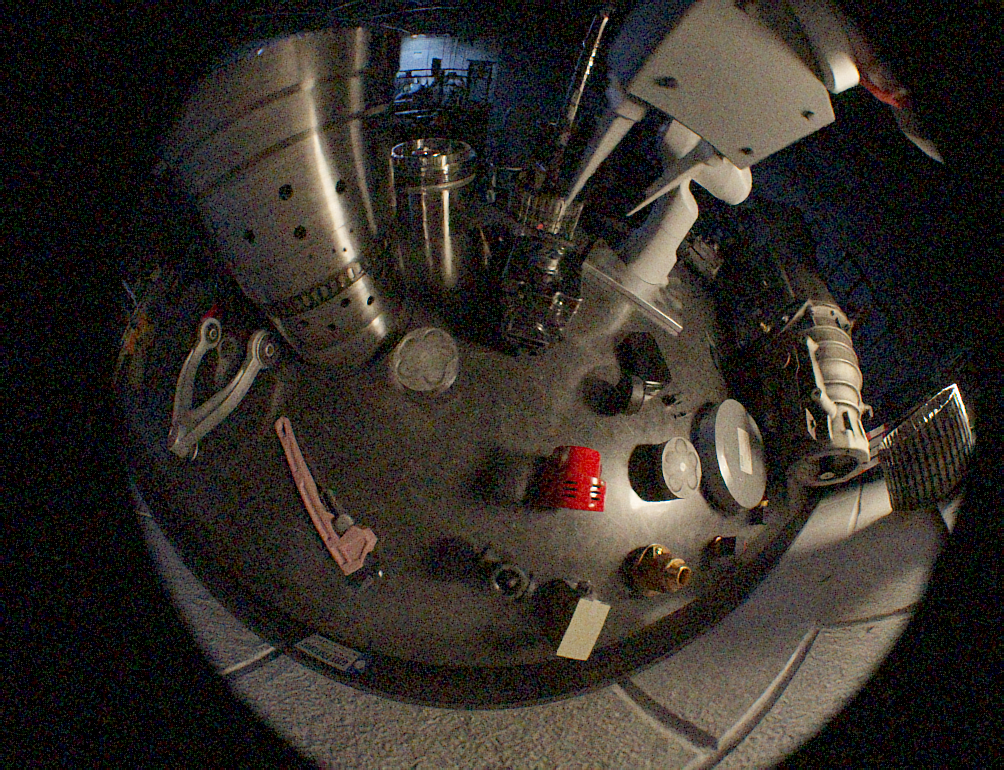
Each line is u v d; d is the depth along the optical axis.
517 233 0.561
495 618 0.183
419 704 0.062
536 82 5.335
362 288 0.217
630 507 0.298
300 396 0.229
